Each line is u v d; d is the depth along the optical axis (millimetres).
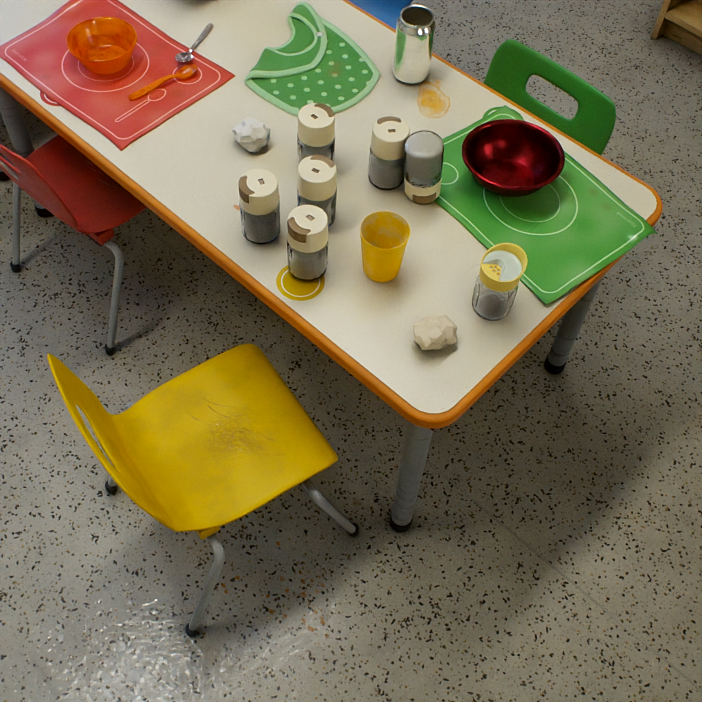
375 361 1255
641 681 1511
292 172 1452
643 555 1636
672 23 2439
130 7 1674
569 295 1332
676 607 1584
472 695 1490
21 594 1558
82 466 1697
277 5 1692
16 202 1827
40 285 1930
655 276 2001
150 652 1511
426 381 1239
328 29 1650
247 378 1484
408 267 1350
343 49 1621
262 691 1482
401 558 1617
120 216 1672
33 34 1619
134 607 1552
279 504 1668
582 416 1794
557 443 1759
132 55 1596
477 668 1514
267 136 1459
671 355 1884
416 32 1485
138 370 1819
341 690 1487
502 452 1743
